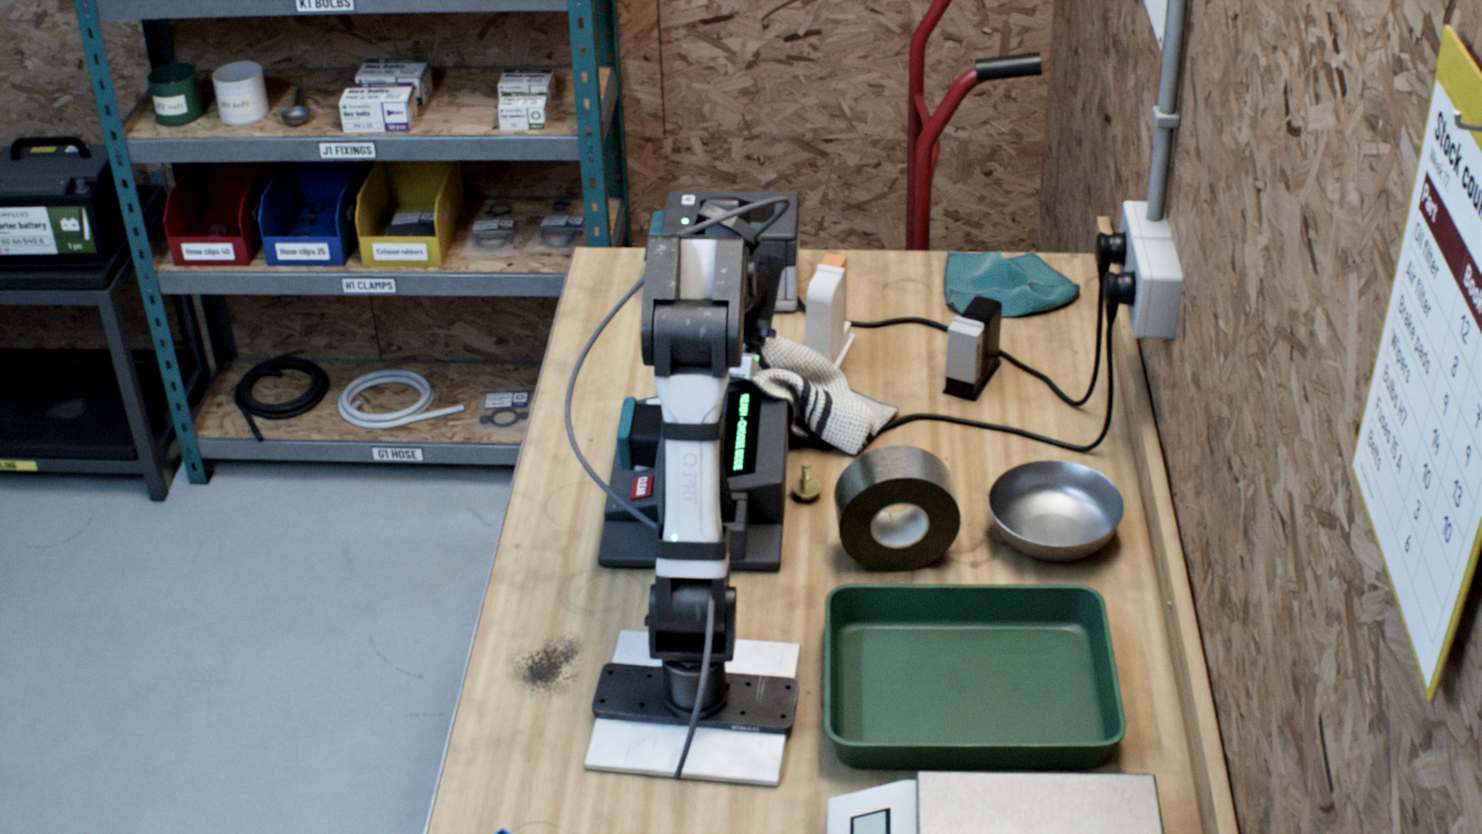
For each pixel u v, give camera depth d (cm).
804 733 173.1
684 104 330.3
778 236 227.0
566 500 203.2
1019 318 232.3
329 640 314.2
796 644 181.8
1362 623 119.2
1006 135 330.7
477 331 362.8
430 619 318.6
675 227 228.8
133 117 313.9
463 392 357.0
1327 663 127.9
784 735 171.5
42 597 323.9
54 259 322.8
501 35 323.7
